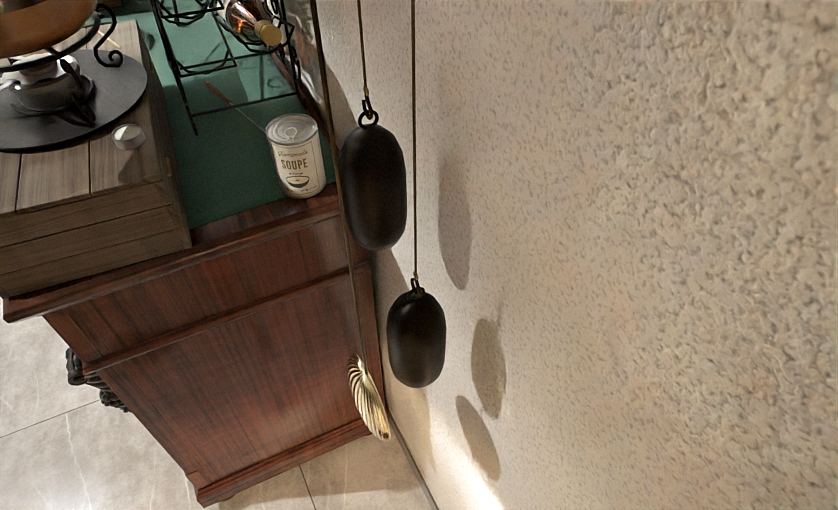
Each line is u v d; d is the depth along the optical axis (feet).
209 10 2.877
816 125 0.778
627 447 1.544
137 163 2.376
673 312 1.183
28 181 2.297
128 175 2.323
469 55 1.598
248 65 3.781
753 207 0.915
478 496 3.276
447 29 1.664
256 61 3.816
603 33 1.089
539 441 2.118
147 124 2.565
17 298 2.467
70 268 2.475
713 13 0.861
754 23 0.808
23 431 5.246
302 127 2.724
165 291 2.875
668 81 0.985
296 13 3.280
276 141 2.631
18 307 2.447
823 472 0.970
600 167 1.240
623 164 1.168
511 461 2.503
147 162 2.380
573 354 1.645
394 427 5.114
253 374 3.728
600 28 1.092
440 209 2.233
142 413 3.480
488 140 1.671
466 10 1.527
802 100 0.783
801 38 0.756
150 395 3.394
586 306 1.490
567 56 1.211
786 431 1.013
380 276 3.636
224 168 3.057
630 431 1.501
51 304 2.490
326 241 3.163
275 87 3.597
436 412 3.516
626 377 1.431
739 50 0.843
